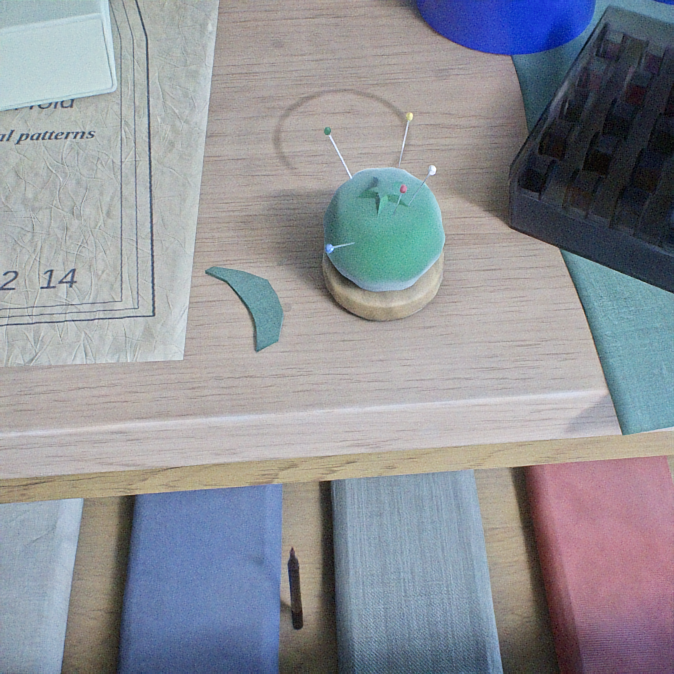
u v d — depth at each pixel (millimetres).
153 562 1213
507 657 1186
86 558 1276
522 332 515
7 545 1231
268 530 1241
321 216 573
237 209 577
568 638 1152
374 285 505
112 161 605
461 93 645
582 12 672
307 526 1301
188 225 569
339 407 487
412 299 514
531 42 664
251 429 489
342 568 1210
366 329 518
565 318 521
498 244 556
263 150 611
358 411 487
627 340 510
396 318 519
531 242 557
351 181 519
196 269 547
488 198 581
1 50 610
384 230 496
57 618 1181
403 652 1136
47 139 620
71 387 496
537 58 667
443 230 517
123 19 703
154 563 1212
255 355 508
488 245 556
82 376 501
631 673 1120
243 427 488
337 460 594
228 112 635
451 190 585
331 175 595
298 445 498
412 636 1149
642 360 502
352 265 502
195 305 530
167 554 1220
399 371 500
